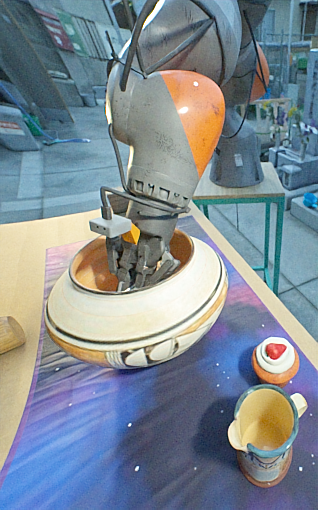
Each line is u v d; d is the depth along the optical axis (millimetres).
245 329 528
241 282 637
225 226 2400
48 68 6590
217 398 424
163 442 379
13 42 4791
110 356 358
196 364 469
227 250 742
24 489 365
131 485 350
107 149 4161
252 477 343
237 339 510
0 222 2374
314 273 1893
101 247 489
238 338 512
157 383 442
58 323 374
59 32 6261
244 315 556
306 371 461
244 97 956
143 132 379
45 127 4841
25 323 543
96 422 401
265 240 1600
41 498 357
